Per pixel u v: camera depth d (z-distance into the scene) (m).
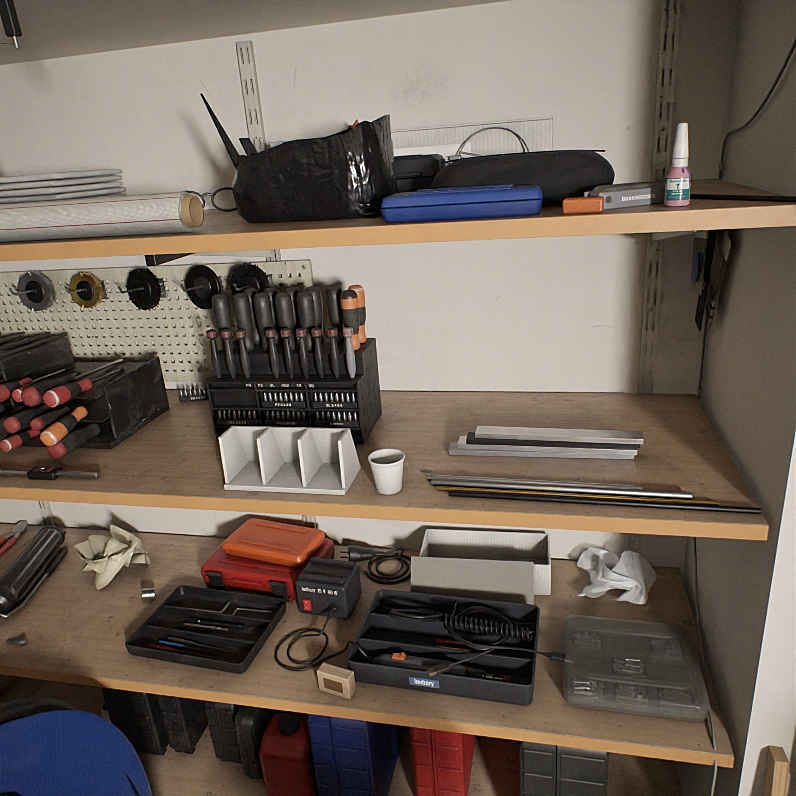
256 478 1.005
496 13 1.076
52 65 1.270
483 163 0.838
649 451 1.011
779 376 0.810
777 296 0.821
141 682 1.159
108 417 1.171
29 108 1.312
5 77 1.300
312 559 1.324
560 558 1.419
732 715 0.996
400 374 1.345
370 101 1.168
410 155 0.989
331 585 1.252
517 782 1.339
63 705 1.032
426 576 1.313
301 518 1.532
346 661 1.170
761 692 0.889
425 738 1.207
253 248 0.818
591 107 1.095
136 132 1.282
